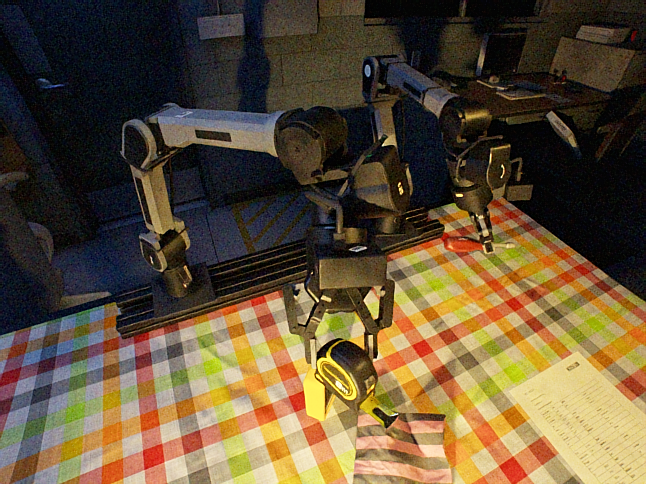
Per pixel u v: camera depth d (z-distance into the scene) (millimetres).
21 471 545
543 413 621
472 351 731
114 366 696
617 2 2837
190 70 1983
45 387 655
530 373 686
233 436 599
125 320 747
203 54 1959
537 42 2838
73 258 2200
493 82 2619
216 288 815
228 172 2492
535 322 784
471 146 571
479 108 578
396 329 779
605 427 598
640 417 611
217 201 2595
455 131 585
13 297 1133
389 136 844
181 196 2616
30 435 586
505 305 825
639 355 710
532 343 741
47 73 1813
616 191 2852
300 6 1905
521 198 629
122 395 649
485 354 725
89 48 1825
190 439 592
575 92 2542
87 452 567
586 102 2392
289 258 928
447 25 2435
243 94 2200
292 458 573
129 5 1783
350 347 427
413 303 834
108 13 1767
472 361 713
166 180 2492
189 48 1908
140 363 704
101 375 679
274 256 898
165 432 599
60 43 1761
